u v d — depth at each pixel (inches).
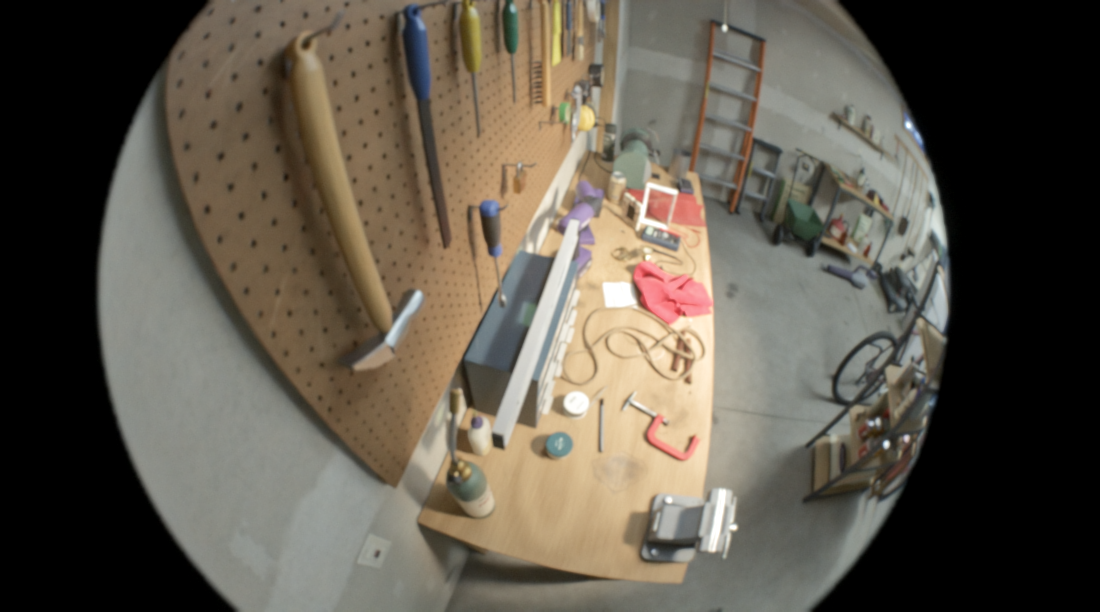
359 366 12.91
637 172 57.53
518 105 27.64
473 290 28.00
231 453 8.90
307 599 11.71
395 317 15.56
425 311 21.12
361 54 10.39
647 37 96.97
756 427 66.67
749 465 60.68
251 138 7.37
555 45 30.12
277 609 8.48
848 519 41.03
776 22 69.86
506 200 30.63
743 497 55.86
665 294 43.02
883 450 34.08
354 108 11.28
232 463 8.88
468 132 20.80
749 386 74.22
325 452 14.98
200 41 3.49
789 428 64.90
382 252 15.74
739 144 111.05
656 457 31.41
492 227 23.52
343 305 13.77
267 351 10.02
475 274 27.67
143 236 4.76
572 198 61.06
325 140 8.97
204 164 5.97
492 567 50.74
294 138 9.07
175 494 5.12
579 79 48.85
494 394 31.59
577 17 39.15
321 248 11.83
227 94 5.79
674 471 30.20
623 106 116.97
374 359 13.84
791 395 70.90
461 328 27.26
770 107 95.42
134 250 4.42
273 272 9.73
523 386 26.16
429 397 23.98
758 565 43.46
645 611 42.15
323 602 13.23
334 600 14.51
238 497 8.84
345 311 13.97
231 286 8.04
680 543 24.14
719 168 121.02
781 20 67.89
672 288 44.37
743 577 42.51
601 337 41.23
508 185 30.21
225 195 7.09
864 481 43.56
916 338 57.13
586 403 34.45
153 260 5.37
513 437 33.49
